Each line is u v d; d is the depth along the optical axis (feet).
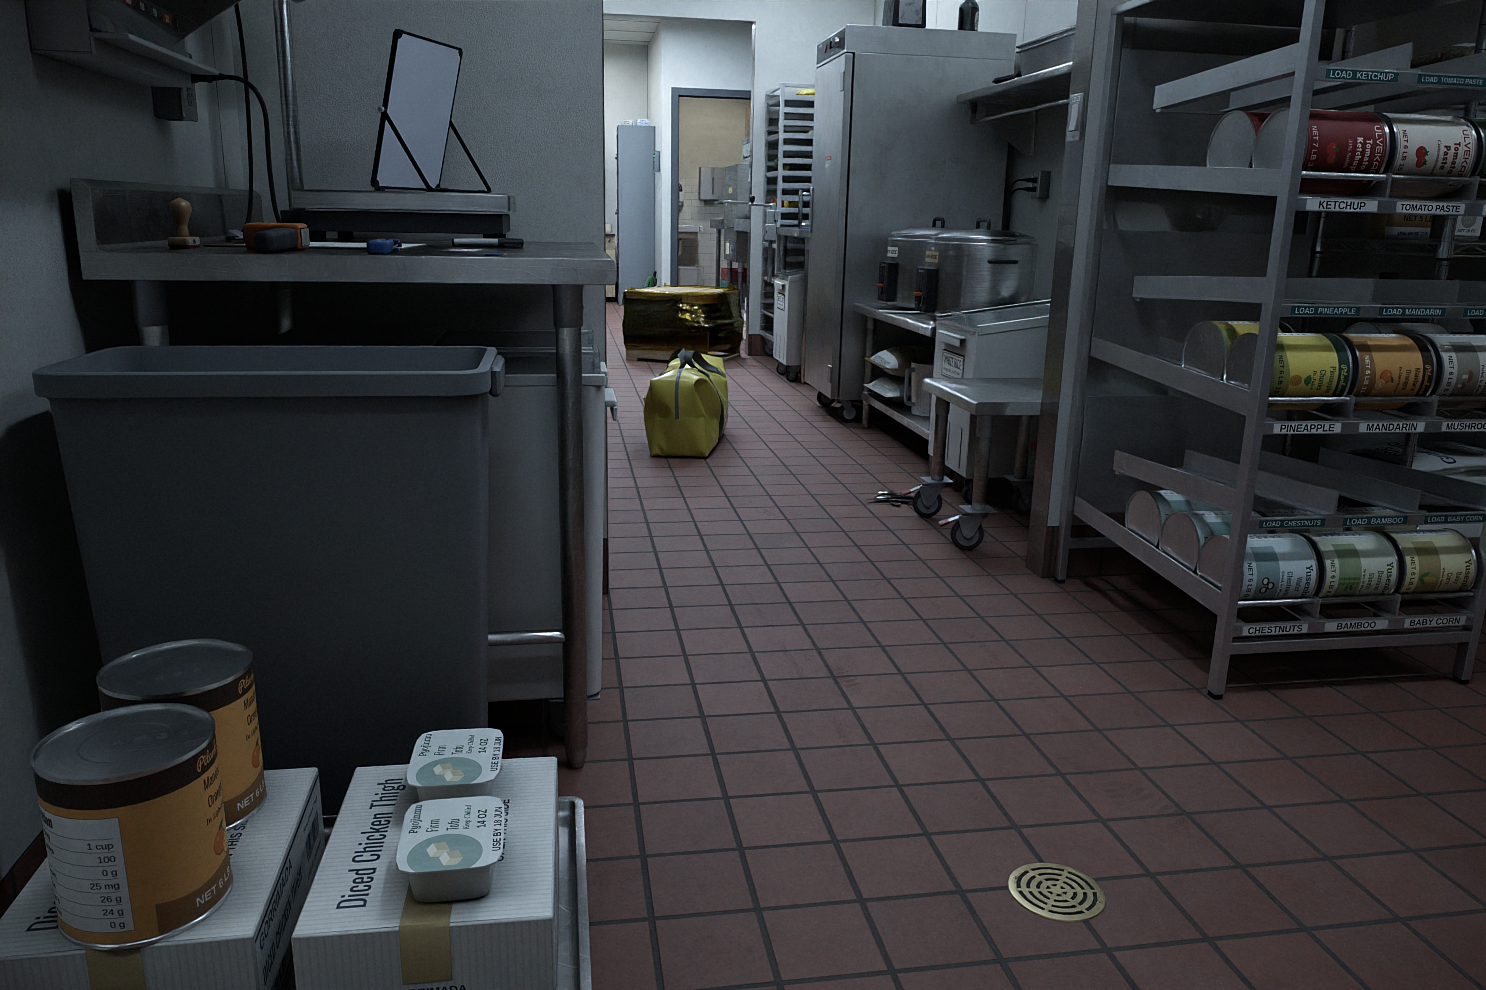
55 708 4.748
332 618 4.628
